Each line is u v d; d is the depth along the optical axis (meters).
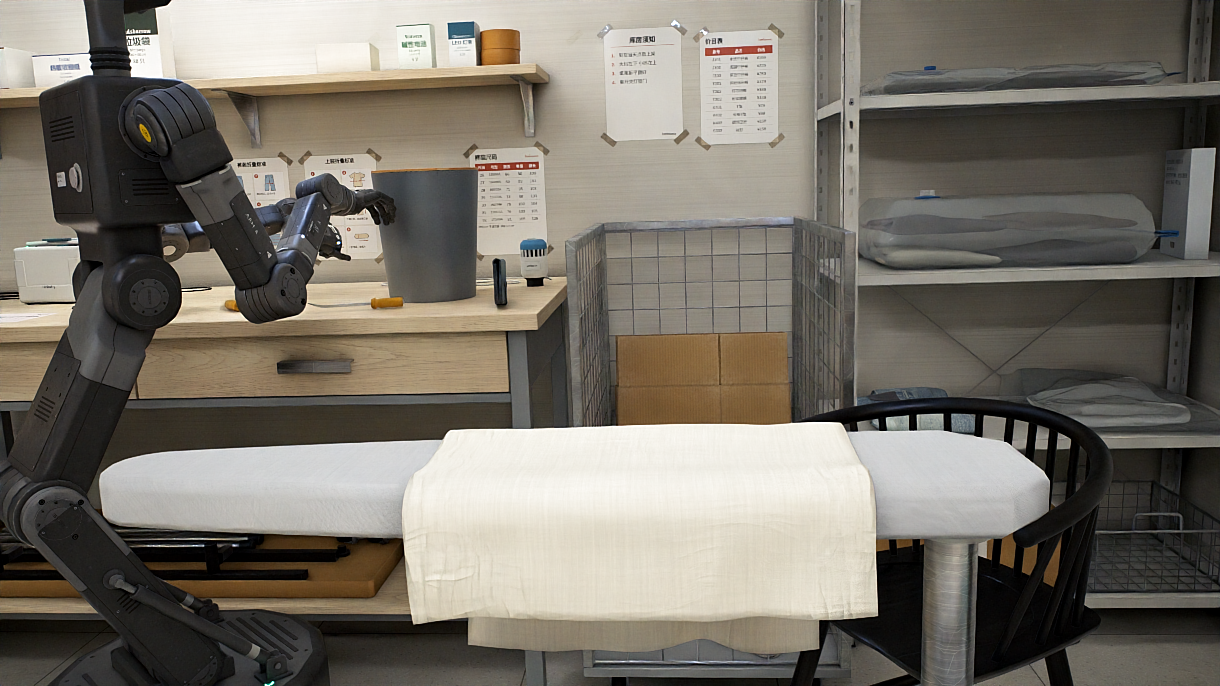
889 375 2.610
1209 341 2.443
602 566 0.453
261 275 1.577
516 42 2.380
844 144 2.080
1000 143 2.482
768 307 2.602
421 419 2.733
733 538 0.444
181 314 2.079
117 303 1.547
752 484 0.450
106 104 1.485
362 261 2.665
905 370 2.604
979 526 0.446
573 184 2.584
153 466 0.525
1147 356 2.548
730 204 2.561
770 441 0.525
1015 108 2.442
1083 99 2.029
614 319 2.640
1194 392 2.520
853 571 0.442
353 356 1.967
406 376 1.966
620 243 2.602
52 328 1.973
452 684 2.180
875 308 2.581
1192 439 2.138
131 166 1.520
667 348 2.542
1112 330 2.543
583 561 0.453
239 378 1.995
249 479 0.495
